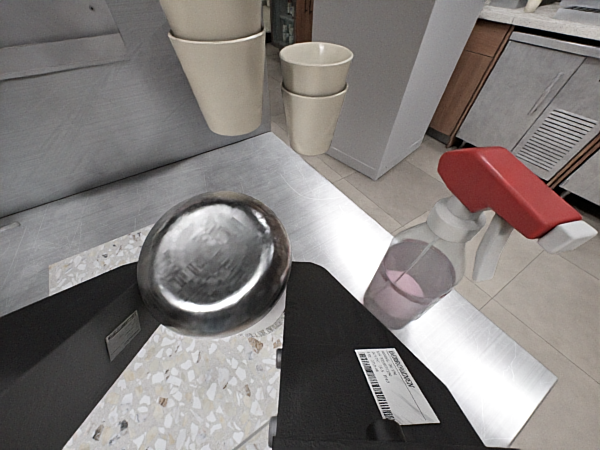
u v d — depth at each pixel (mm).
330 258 385
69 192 474
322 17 1520
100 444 244
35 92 364
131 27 374
